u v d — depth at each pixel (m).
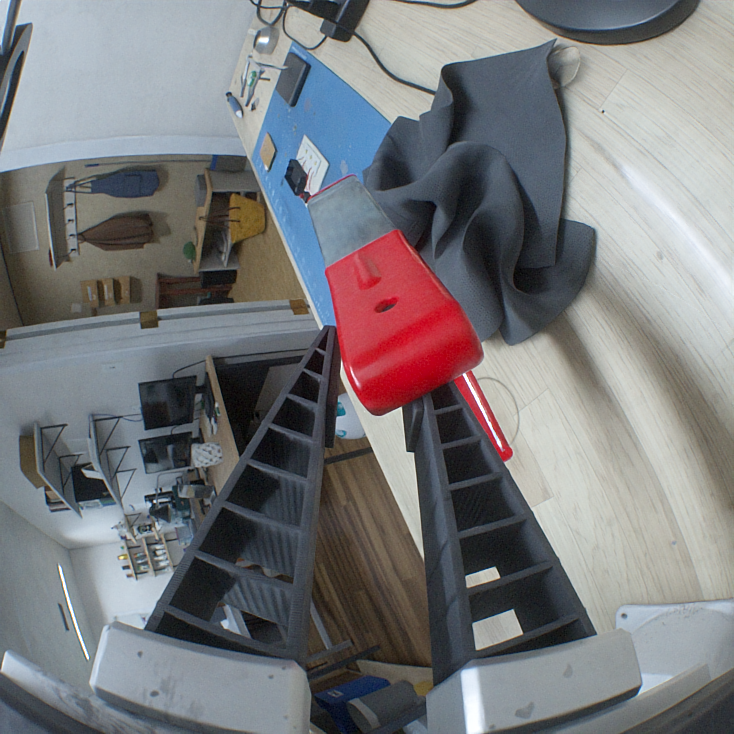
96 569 3.892
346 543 2.534
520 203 0.239
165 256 3.608
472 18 0.249
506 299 0.256
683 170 0.156
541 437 0.278
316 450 0.069
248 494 0.067
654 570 0.193
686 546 0.174
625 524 0.217
